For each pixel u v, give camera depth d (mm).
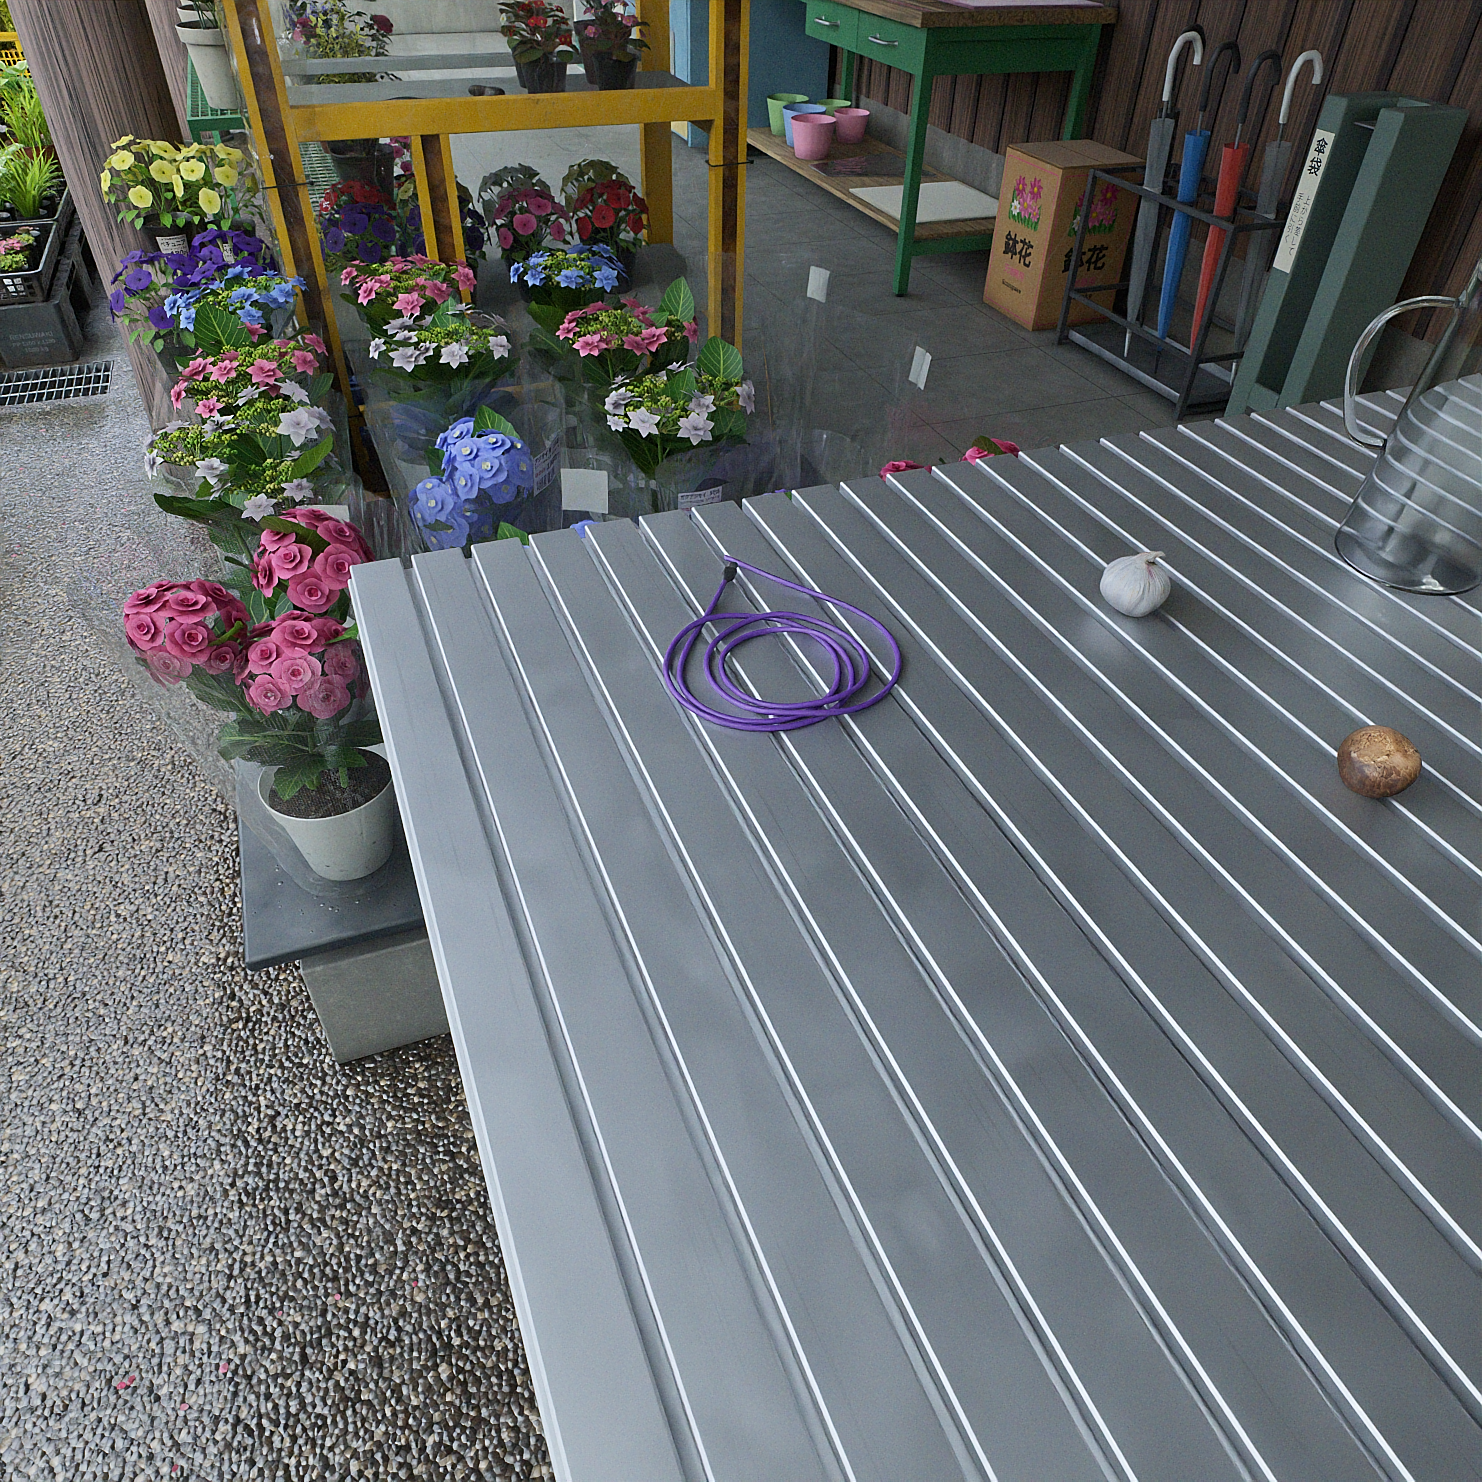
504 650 809
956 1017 570
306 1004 1440
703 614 832
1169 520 964
